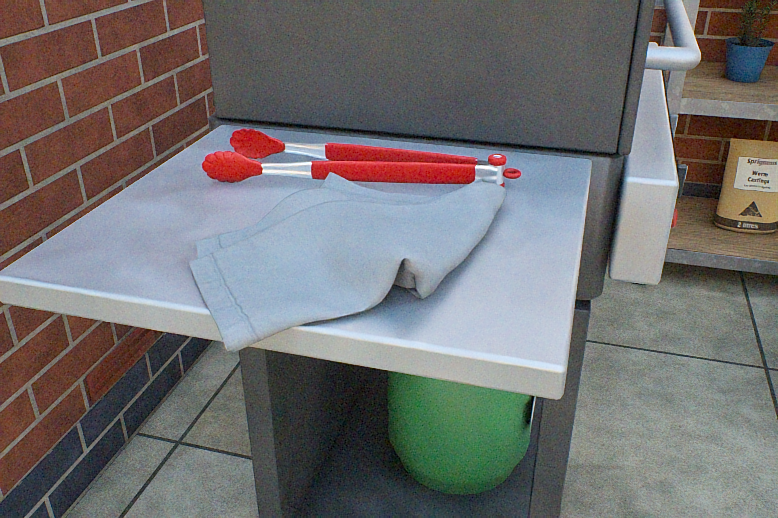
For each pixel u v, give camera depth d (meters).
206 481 1.422
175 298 0.492
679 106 1.819
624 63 0.674
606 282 2.079
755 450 1.490
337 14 0.727
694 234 2.075
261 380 0.994
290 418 1.154
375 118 0.767
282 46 0.759
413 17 0.708
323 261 0.517
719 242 2.031
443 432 1.199
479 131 0.742
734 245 2.015
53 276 0.519
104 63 1.290
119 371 1.444
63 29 1.182
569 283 0.507
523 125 0.727
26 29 1.106
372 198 0.629
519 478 1.318
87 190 1.290
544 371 0.427
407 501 1.272
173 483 1.418
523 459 1.359
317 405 1.276
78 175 1.262
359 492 1.290
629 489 1.400
